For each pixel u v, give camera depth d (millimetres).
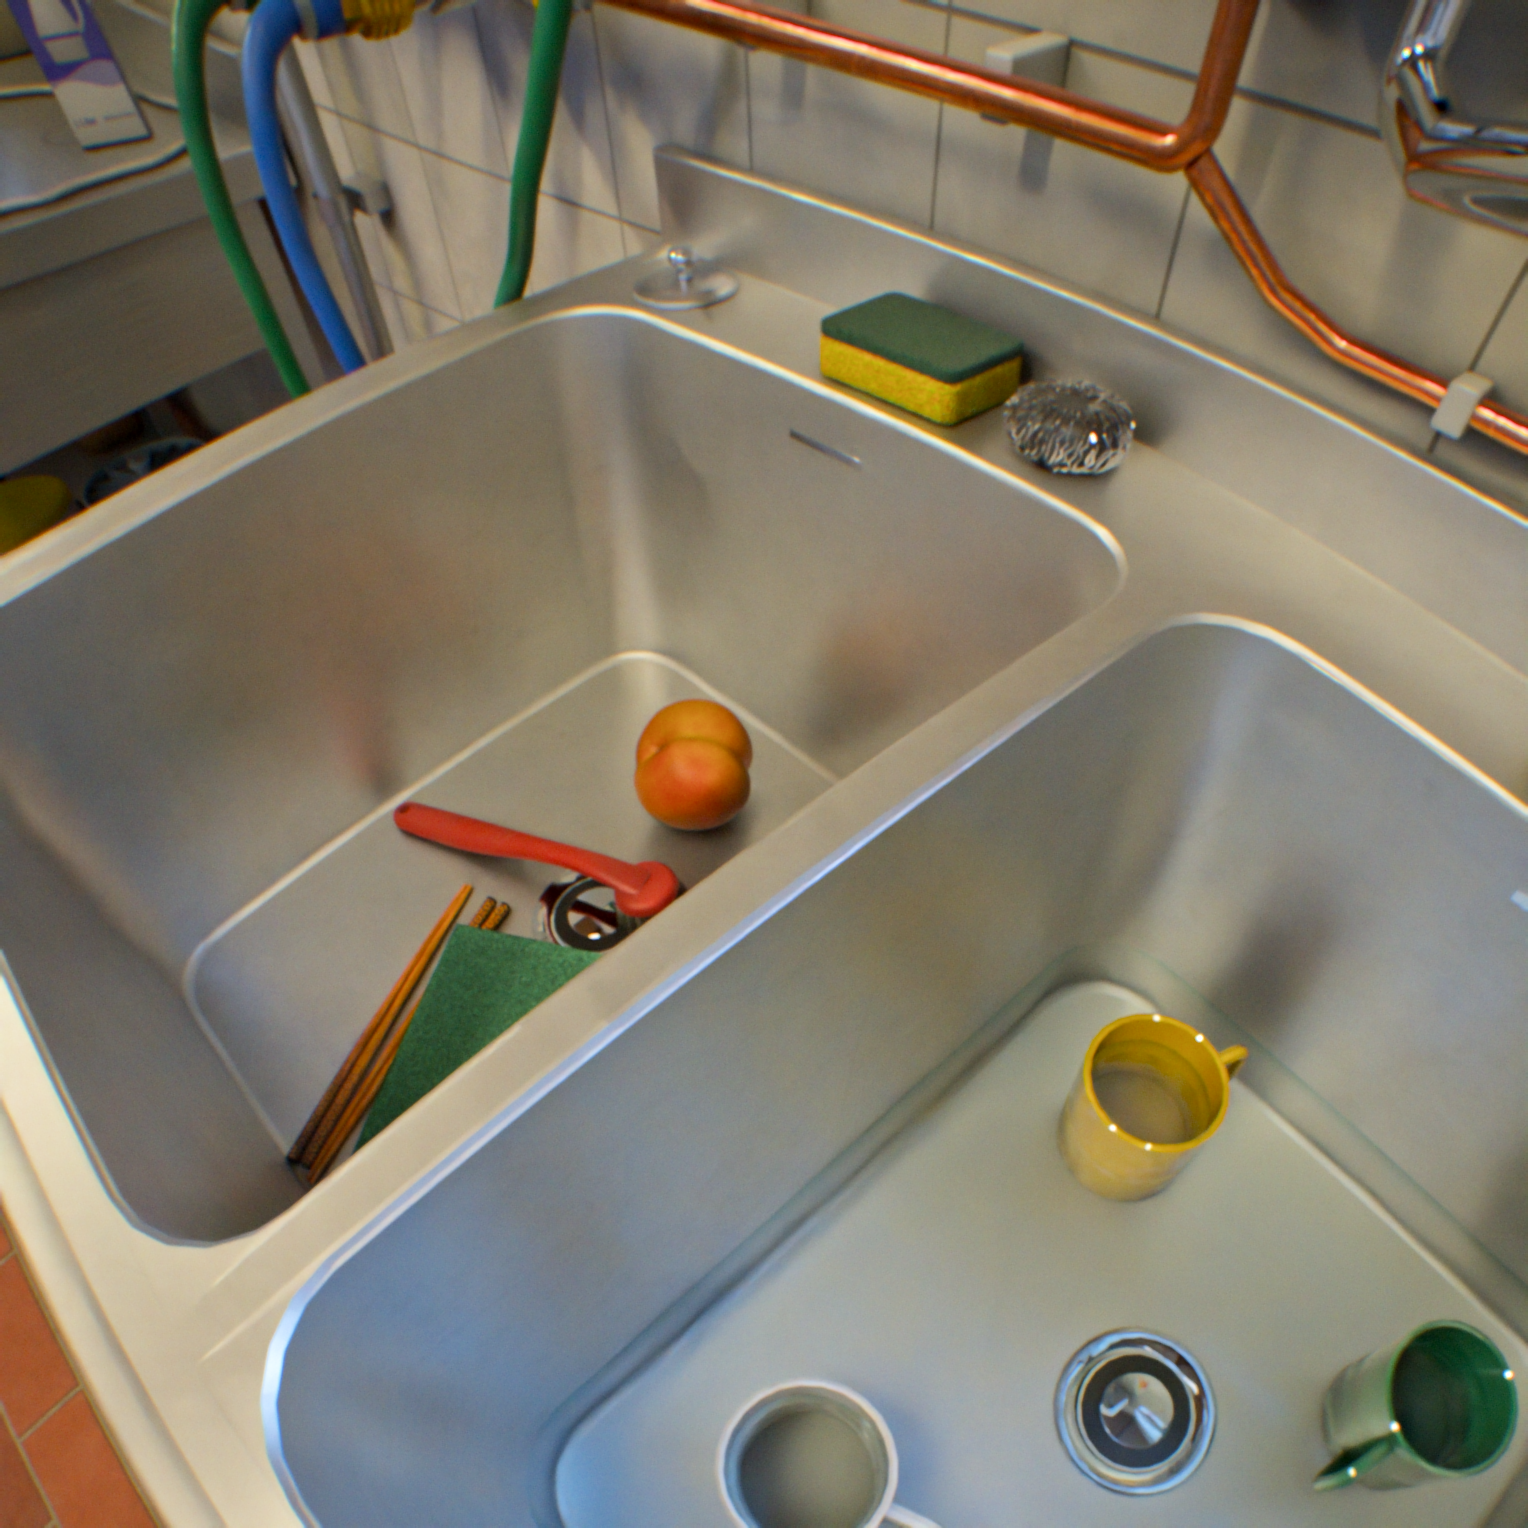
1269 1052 557
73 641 464
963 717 359
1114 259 400
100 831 547
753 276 545
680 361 531
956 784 356
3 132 854
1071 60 353
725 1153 424
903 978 439
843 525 538
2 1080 299
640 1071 331
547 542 656
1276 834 458
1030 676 370
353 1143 598
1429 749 365
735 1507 435
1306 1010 515
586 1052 303
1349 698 380
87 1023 378
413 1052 600
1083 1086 511
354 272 804
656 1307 485
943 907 420
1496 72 272
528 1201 332
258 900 678
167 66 874
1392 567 397
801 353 494
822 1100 464
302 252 491
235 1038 631
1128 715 426
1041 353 452
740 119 481
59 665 466
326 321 526
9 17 950
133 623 483
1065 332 434
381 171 752
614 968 313
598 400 587
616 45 502
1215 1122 498
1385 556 396
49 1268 269
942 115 405
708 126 498
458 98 624
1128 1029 532
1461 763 359
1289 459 399
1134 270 397
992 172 409
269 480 485
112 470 1636
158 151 818
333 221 761
